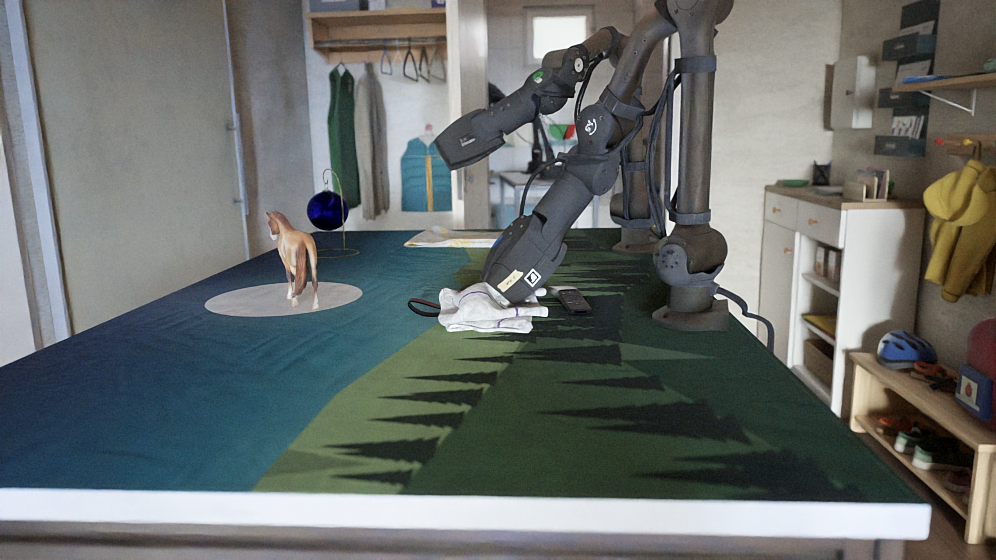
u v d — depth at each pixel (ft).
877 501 1.771
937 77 7.372
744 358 2.892
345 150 10.823
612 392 2.550
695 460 2.012
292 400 2.544
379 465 2.026
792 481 1.880
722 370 2.755
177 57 7.186
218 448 2.162
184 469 2.029
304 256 3.726
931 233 7.764
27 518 1.950
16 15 4.961
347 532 1.920
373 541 1.957
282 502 1.880
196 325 3.605
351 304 3.980
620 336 3.242
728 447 2.089
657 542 1.856
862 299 8.818
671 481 1.895
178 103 7.198
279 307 3.949
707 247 3.284
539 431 2.231
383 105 11.411
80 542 2.004
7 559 2.021
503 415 2.365
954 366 8.082
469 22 9.421
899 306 8.805
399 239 6.434
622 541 1.863
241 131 8.307
